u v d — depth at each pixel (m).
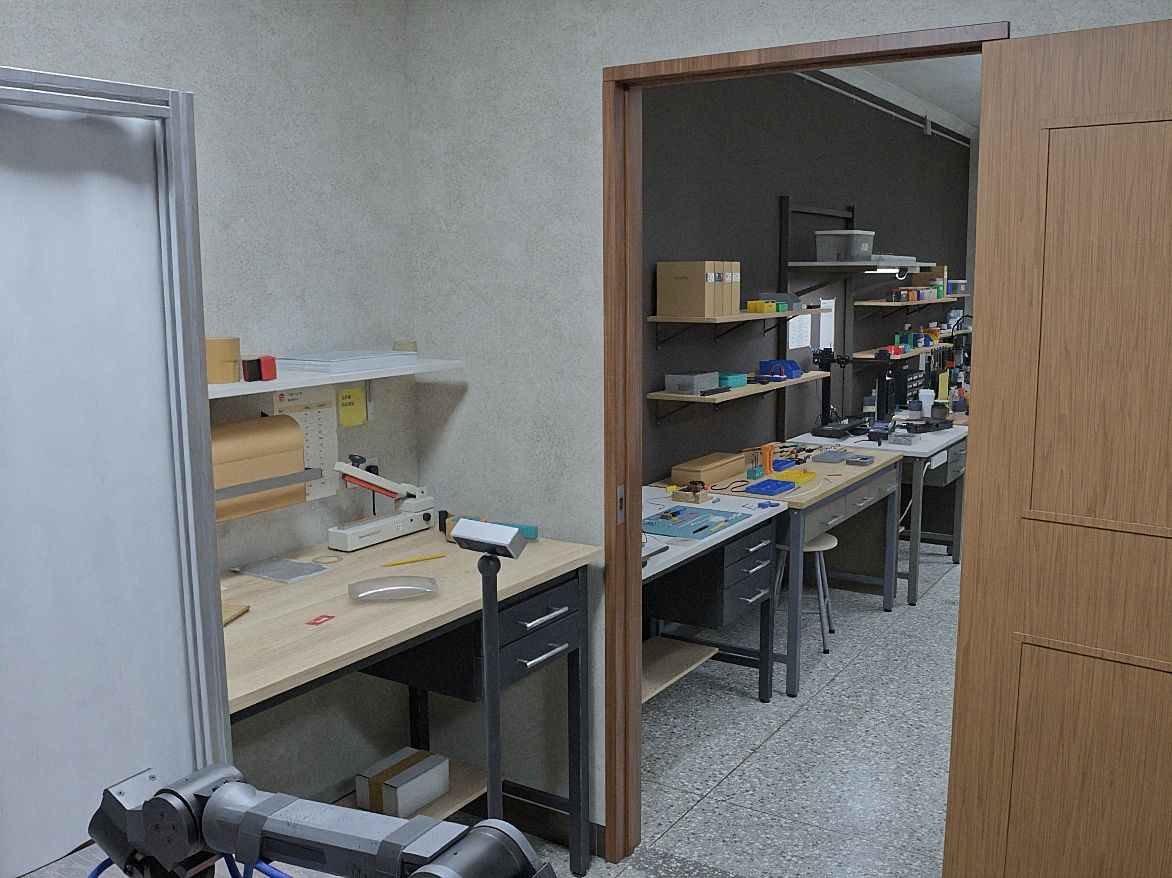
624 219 2.670
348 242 2.798
